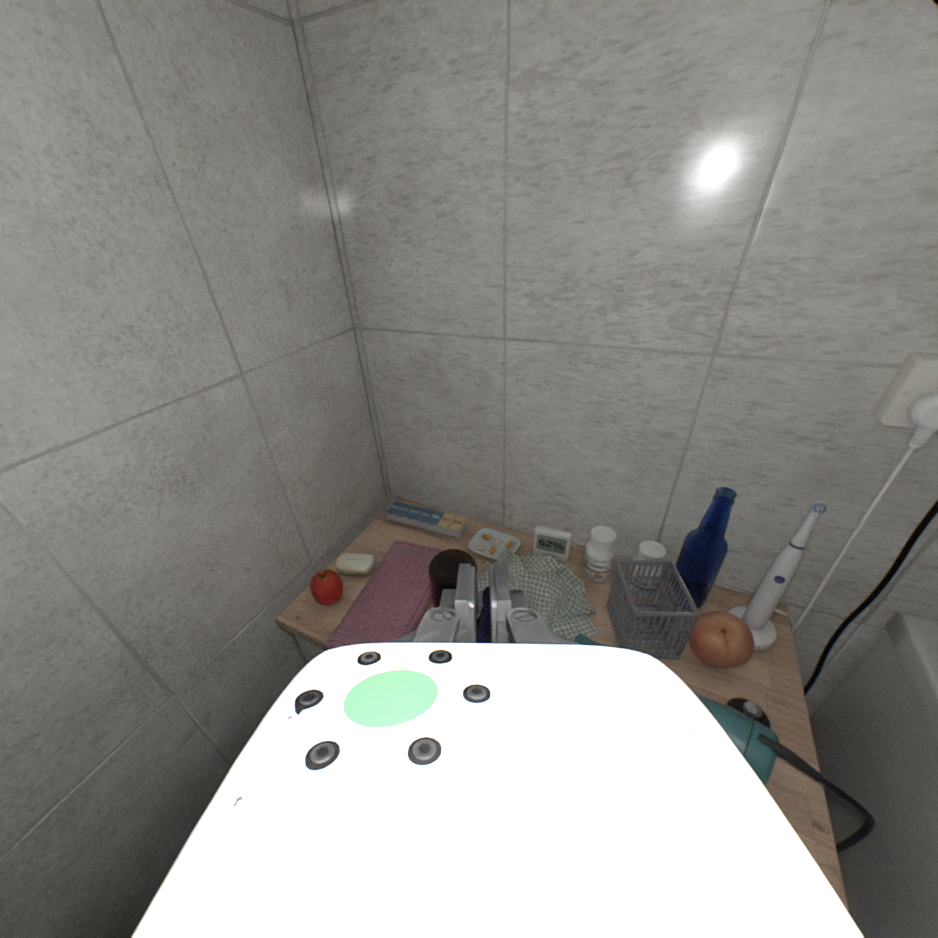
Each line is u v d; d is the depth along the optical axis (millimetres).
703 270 505
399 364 797
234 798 69
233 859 58
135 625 555
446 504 948
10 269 388
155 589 567
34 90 381
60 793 525
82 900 582
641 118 460
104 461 483
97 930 612
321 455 798
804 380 517
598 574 734
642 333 572
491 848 56
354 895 51
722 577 718
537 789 64
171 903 55
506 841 56
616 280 553
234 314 581
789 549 545
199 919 52
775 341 509
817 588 651
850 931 51
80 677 512
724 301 511
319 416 771
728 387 559
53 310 418
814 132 412
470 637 152
